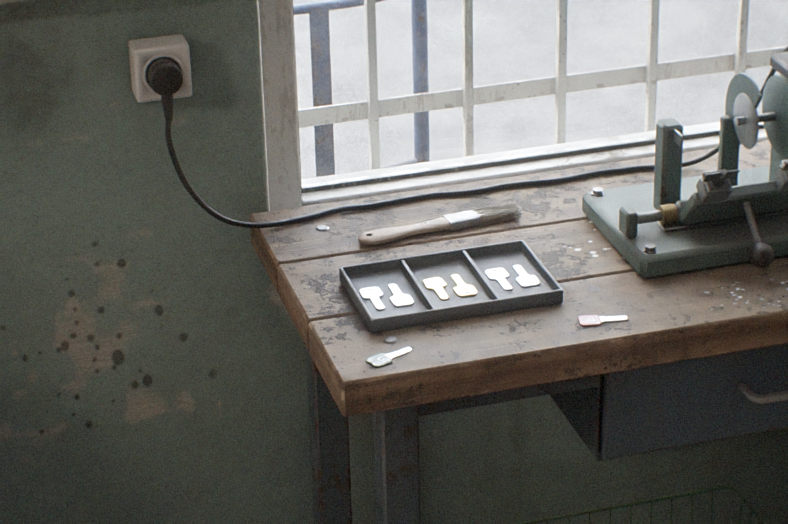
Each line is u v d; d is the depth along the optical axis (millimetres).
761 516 2834
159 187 2382
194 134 2367
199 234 2421
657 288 2213
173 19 2302
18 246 2365
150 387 2489
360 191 2577
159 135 2355
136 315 2443
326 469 2493
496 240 2328
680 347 2142
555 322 2150
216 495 2578
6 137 2306
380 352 2102
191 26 2311
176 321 2461
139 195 2380
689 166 2497
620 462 2729
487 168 2631
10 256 2367
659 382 2202
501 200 2423
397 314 2166
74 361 2446
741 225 2282
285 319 2501
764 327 2161
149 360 2473
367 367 2075
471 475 2672
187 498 2568
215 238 2429
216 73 2343
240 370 2513
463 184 2466
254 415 2545
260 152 2399
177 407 2510
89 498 2530
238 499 2590
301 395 2552
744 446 2775
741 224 2284
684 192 2363
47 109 2305
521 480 2697
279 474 2591
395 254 2302
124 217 2386
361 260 2291
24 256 2372
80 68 2296
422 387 2076
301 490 2610
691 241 2249
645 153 2662
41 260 2380
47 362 2437
